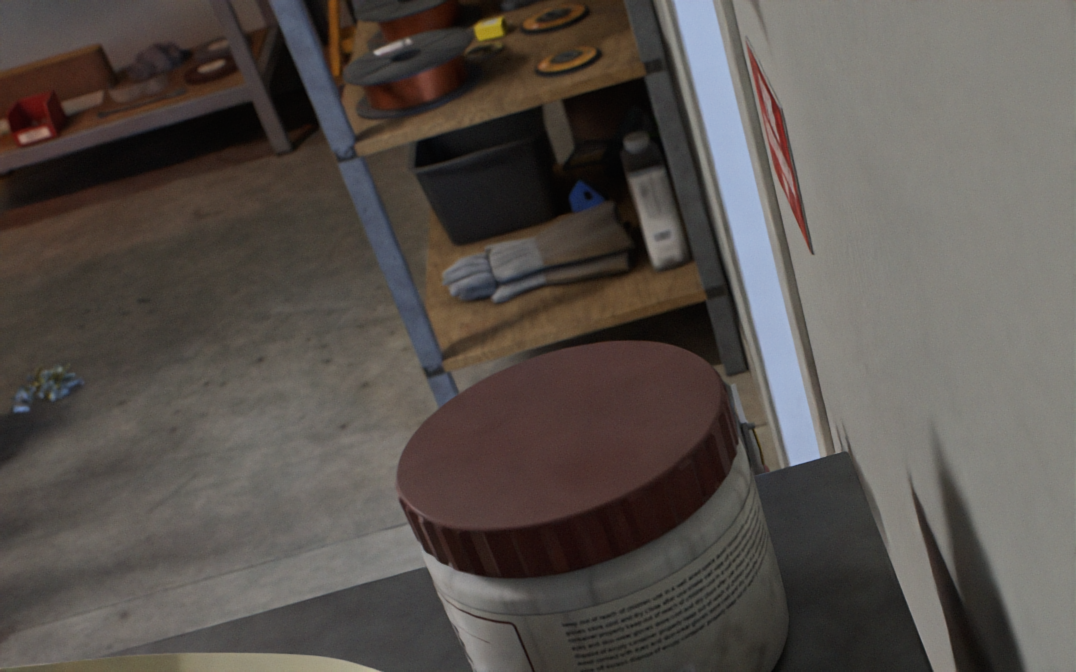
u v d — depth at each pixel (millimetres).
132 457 2791
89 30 4197
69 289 3535
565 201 2824
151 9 4187
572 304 2482
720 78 1707
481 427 468
